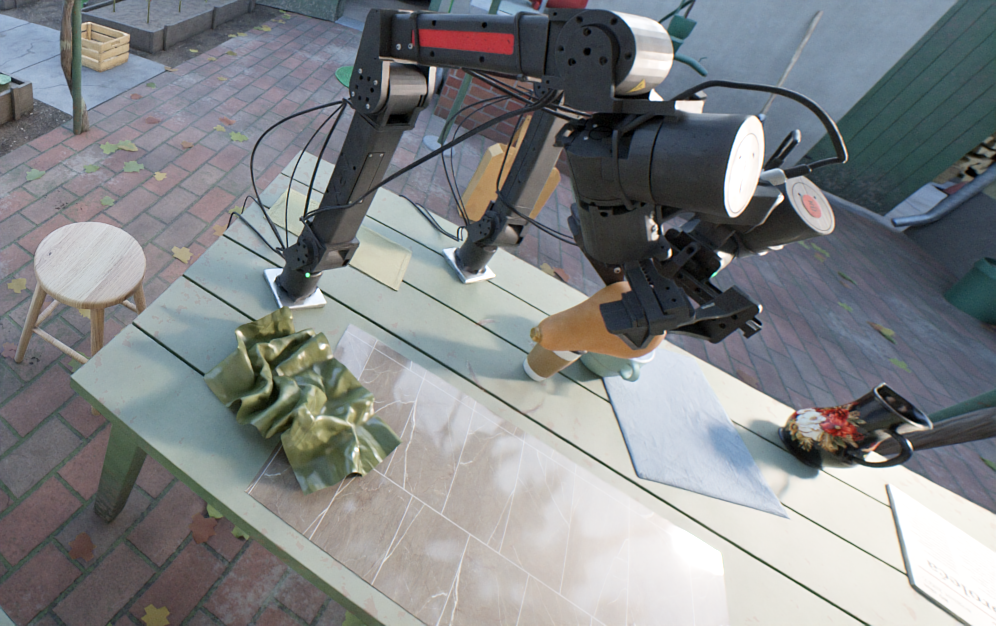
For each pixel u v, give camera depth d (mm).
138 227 1917
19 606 885
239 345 576
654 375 415
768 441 282
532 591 283
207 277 735
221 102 2732
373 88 431
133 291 1109
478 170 1678
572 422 412
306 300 662
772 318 928
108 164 2281
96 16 3598
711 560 224
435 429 468
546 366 454
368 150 468
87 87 2961
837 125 1278
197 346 635
